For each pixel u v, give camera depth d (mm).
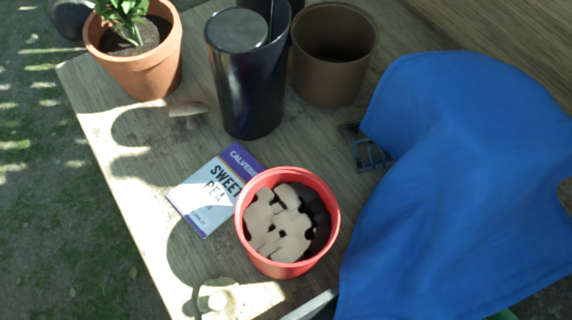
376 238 401
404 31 605
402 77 389
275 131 513
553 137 326
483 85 356
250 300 410
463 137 327
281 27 433
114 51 483
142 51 484
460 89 351
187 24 608
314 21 510
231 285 402
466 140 326
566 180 481
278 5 414
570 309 368
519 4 462
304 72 479
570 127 335
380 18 618
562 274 383
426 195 388
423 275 361
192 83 550
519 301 371
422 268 366
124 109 528
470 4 521
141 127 514
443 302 364
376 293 385
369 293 379
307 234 386
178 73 526
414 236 383
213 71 405
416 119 398
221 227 449
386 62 573
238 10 387
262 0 490
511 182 324
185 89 545
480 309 362
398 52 583
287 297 412
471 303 365
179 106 480
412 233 382
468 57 376
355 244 413
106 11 420
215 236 443
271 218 380
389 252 378
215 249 436
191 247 437
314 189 393
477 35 536
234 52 360
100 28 491
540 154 318
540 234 394
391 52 583
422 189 388
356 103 536
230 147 496
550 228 398
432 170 367
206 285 403
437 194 377
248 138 498
